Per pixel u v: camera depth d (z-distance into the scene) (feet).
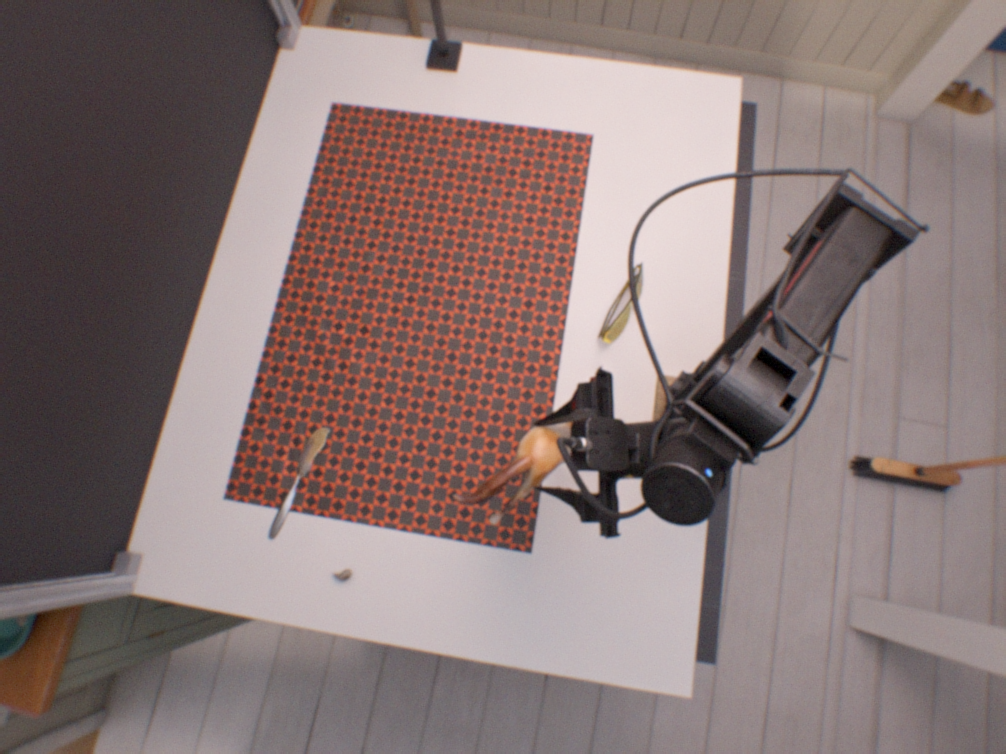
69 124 2.216
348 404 3.092
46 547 2.416
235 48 3.192
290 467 3.019
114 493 2.789
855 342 6.152
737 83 3.517
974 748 5.206
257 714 5.420
